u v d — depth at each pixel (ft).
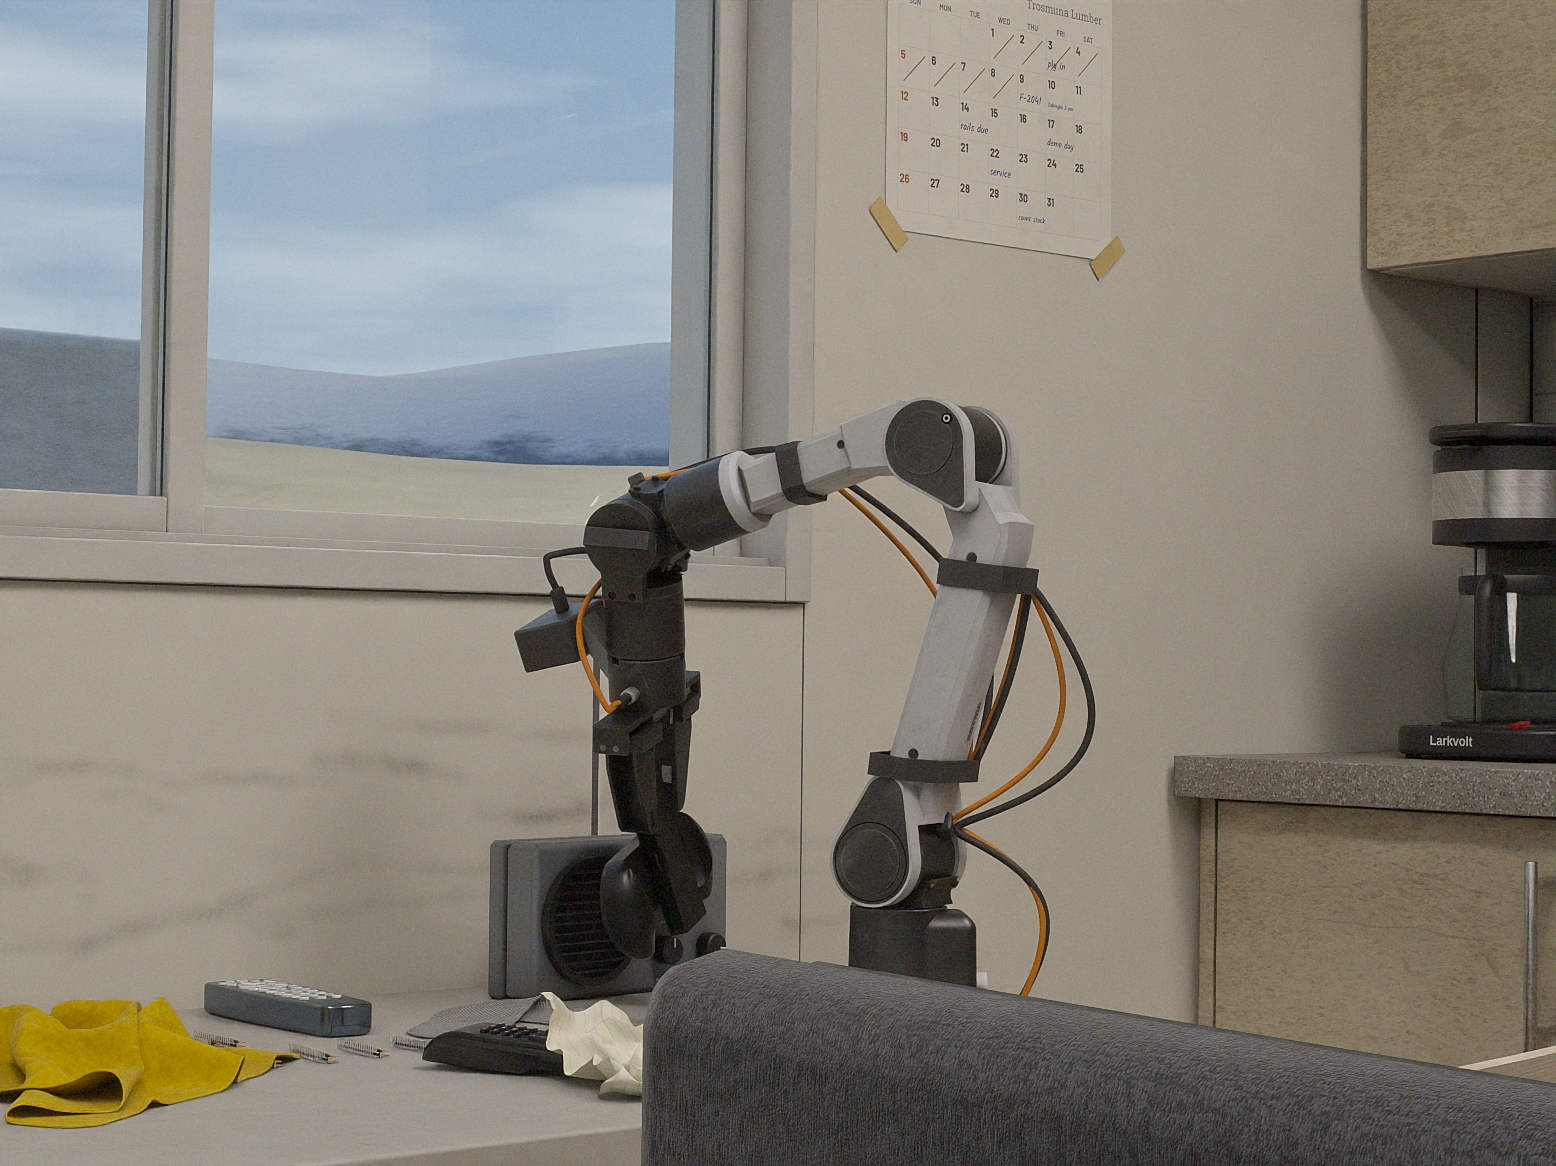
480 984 7.496
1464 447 8.975
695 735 7.985
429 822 7.397
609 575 6.744
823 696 8.298
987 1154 1.958
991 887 8.740
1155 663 9.245
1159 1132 1.812
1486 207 9.558
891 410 6.421
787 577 8.175
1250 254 9.585
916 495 8.552
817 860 8.275
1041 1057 1.932
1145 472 9.224
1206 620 9.412
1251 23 9.606
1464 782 8.394
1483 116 9.575
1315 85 9.827
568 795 7.693
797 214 8.216
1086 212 9.049
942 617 6.354
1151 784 9.225
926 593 8.574
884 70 8.488
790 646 8.220
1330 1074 1.734
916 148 8.562
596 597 7.765
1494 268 9.836
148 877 6.862
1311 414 9.787
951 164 8.658
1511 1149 1.578
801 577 8.209
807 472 6.536
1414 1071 1.704
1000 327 8.795
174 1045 5.590
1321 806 8.956
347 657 7.241
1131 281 9.192
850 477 6.527
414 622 7.375
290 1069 5.833
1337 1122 1.690
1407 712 10.122
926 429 6.311
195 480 7.041
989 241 8.761
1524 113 9.452
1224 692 9.468
